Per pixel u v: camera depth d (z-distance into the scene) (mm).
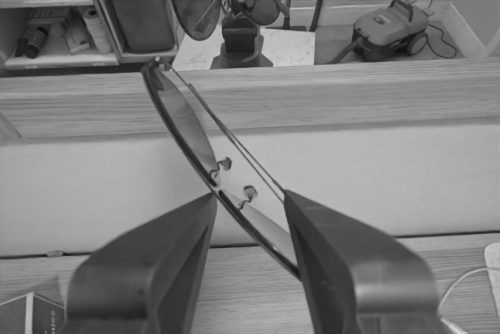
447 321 397
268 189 372
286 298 424
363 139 305
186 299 105
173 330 98
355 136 300
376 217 450
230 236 479
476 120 291
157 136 286
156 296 73
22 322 345
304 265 114
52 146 290
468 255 453
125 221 421
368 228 93
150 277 70
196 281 112
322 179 360
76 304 69
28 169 317
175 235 91
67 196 362
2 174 322
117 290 69
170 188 359
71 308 69
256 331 402
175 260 87
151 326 71
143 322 69
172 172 334
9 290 433
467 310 413
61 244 472
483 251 456
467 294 424
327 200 402
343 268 75
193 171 334
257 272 443
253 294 427
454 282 430
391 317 69
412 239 468
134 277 70
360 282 69
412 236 517
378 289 69
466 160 344
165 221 102
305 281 114
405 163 342
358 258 75
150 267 73
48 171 321
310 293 107
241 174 343
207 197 131
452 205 432
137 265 73
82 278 70
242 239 491
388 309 69
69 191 354
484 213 458
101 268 72
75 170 322
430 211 444
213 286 433
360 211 432
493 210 452
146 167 324
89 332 67
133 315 69
